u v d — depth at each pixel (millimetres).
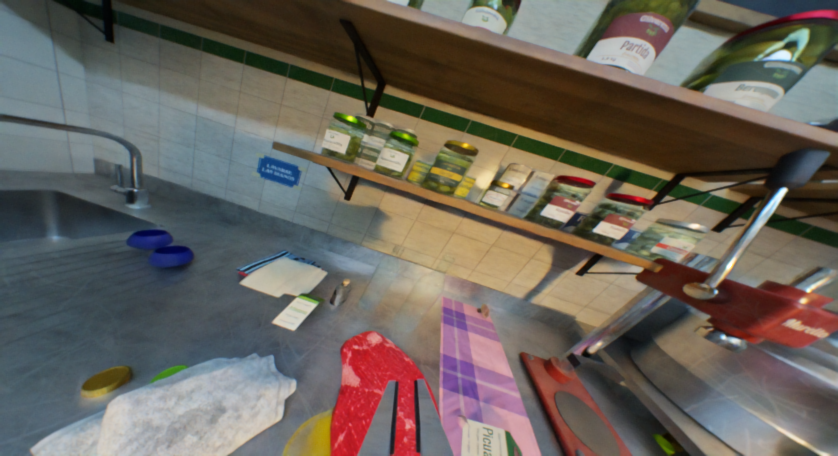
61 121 646
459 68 367
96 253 413
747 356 384
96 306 317
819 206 451
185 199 733
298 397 284
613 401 456
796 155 267
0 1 493
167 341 301
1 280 311
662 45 314
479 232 638
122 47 597
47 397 217
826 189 380
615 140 447
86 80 646
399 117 559
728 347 266
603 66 280
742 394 373
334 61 499
